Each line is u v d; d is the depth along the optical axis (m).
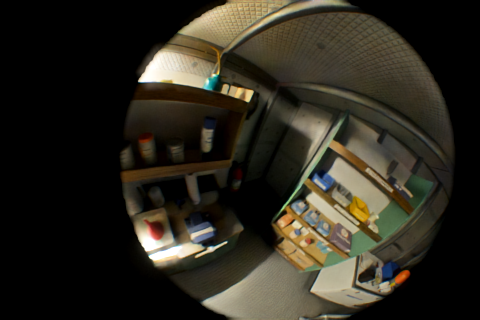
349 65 0.247
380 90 0.268
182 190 0.419
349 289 0.255
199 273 0.319
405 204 0.303
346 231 0.747
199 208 0.421
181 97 0.151
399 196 0.338
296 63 0.379
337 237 0.650
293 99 1.007
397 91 0.189
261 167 1.367
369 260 0.507
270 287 0.541
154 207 0.189
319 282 0.546
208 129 0.326
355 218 0.506
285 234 0.917
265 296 0.407
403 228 0.447
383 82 0.211
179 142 0.258
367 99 0.388
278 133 1.204
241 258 0.767
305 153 1.105
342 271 0.508
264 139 1.081
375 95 0.329
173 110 0.217
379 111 0.369
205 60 0.253
